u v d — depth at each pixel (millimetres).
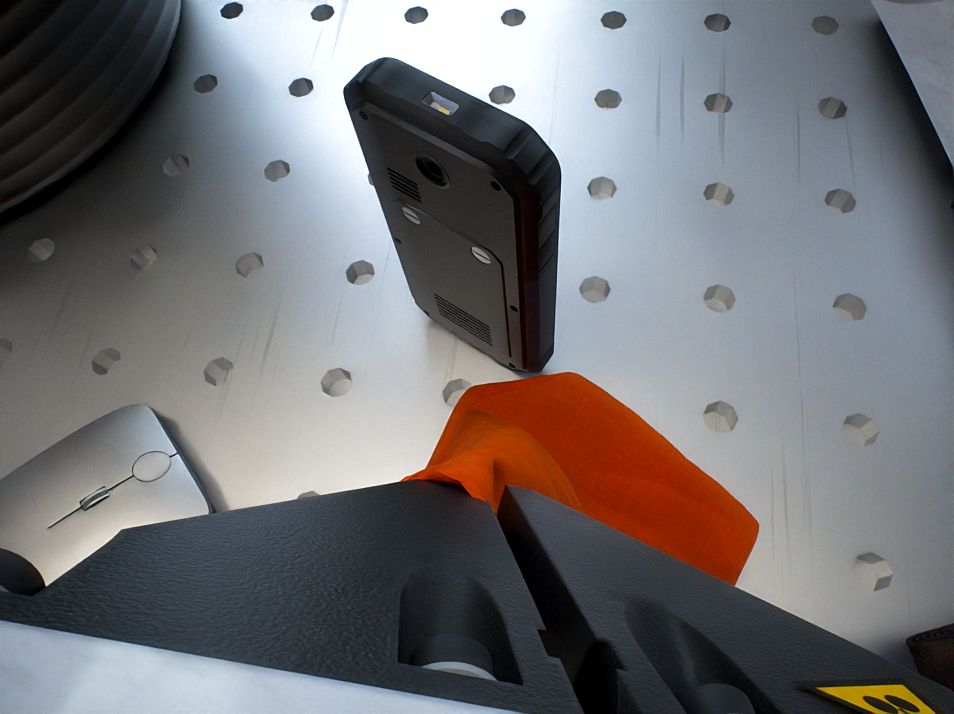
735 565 241
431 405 279
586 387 258
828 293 285
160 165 339
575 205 311
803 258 292
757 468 259
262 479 272
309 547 57
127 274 315
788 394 269
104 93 320
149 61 340
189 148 341
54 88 295
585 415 255
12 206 325
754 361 276
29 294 315
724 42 341
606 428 257
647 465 255
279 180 345
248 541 55
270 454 276
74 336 305
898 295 282
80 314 309
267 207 324
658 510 252
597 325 287
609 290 295
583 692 54
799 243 295
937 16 336
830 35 338
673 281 292
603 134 325
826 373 272
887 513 249
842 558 245
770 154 314
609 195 325
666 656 57
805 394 269
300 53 361
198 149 341
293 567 52
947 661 182
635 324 286
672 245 299
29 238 327
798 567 245
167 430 277
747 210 303
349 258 309
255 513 62
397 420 278
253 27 371
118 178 337
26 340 306
